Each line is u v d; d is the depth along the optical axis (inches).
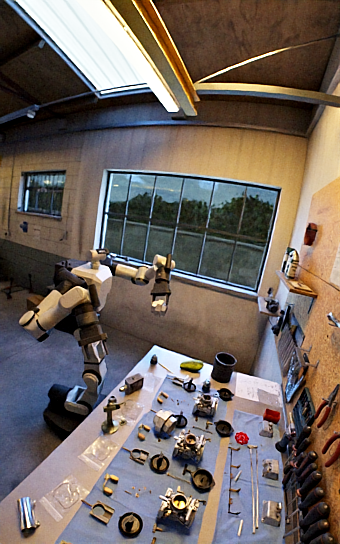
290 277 48.70
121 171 111.78
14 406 57.40
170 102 59.99
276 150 80.81
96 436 27.03
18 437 47.69
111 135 105.03
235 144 86.02
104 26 29.30
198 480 22.82
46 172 126.78
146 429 29.76
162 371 45.61
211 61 62.51
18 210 142.78
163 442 28.40
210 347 106.81
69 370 82.61
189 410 35.73
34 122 123.57
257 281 98.11
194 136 91.19
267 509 18.25
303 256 54.32
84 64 73.80
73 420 54.11
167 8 43.14
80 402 54.72
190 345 110.44
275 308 69.00
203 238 103.49
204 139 90.00
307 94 36.12
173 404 36.63
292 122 75.94
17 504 14.12
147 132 98.18
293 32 41.87
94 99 92.76
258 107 79.24
